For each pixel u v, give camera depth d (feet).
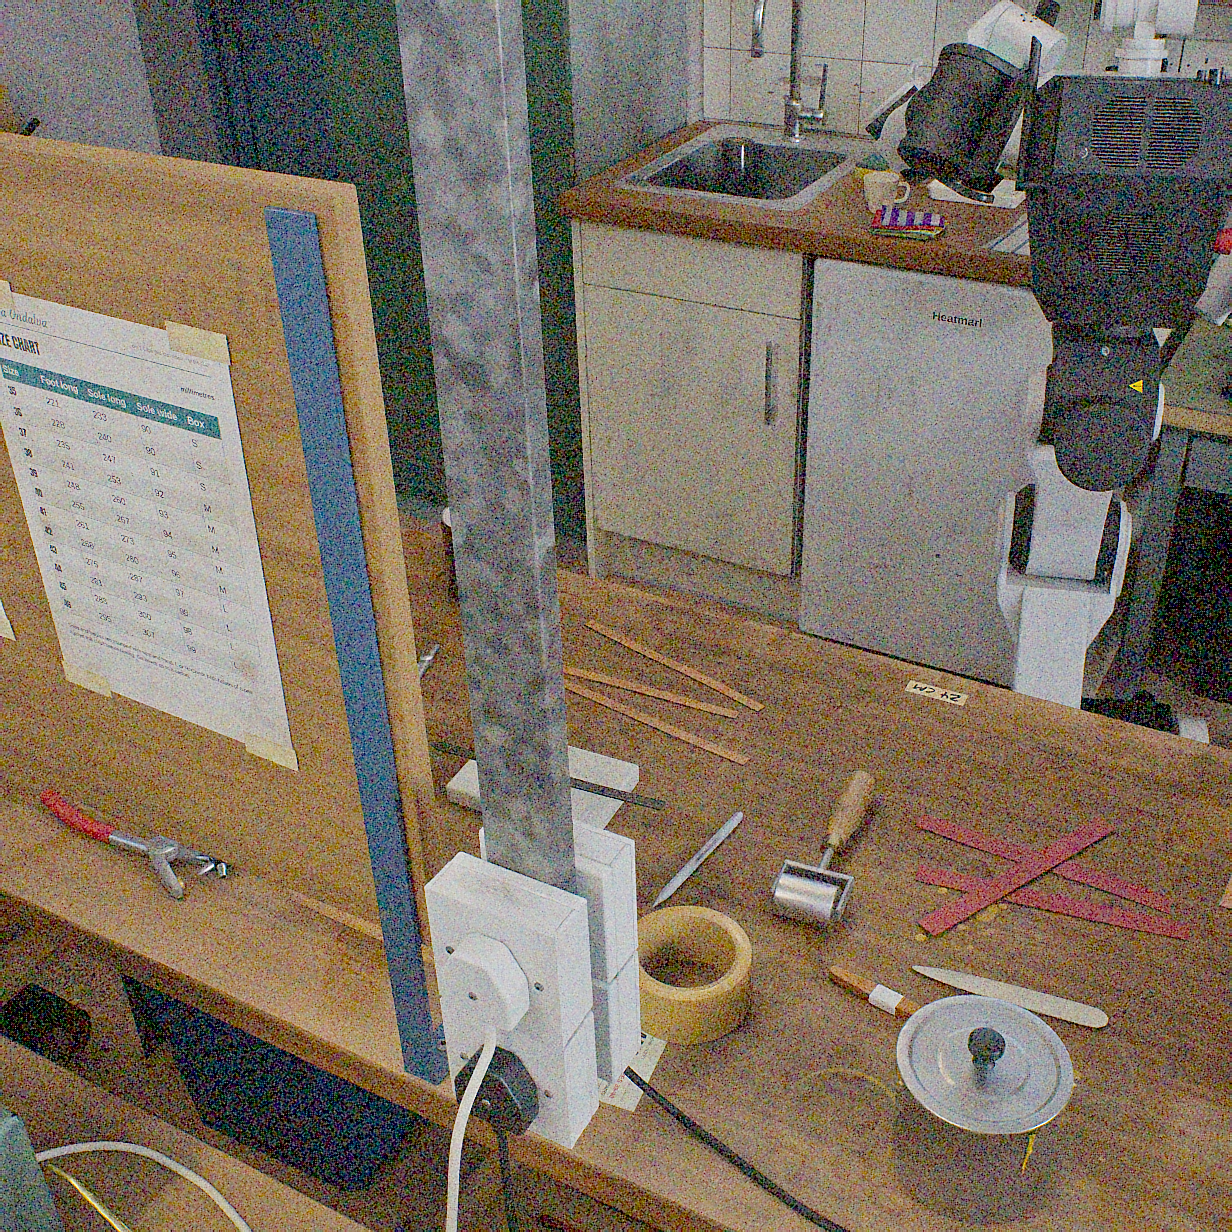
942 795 4.398
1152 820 4.275
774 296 9.020
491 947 2.648
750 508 9.899
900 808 4.355
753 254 8.950
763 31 9.261
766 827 4.303
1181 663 9.886
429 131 2.014
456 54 1.933
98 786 3.686
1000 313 8.274
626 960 2.910
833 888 3.917
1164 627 10.253
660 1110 3.474
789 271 8.887
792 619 10.454
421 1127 5.983
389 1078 3.606
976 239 8.338
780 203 8.974
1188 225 5.719
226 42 13.620
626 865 2.789
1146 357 6.127
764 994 3.765
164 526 3.020
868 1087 3.511
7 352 2.993
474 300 2.120
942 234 8.428
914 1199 3.253
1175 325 5.975
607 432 10.183
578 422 10.521
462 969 2.649
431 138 2.018
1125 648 8.610
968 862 4.152
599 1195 3.393
